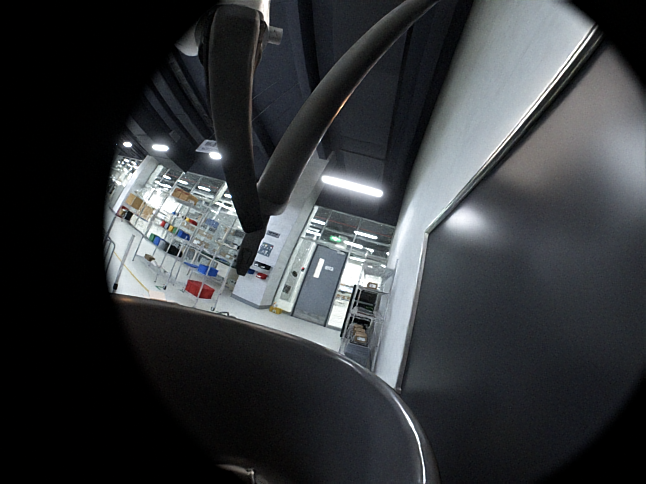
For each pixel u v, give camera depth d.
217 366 0.145
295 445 0.133
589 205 0.131
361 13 1.047
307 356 0.212
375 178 3.606
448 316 0.385
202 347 0.138
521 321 0.187
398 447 0.084
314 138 0.080
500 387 0.171
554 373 0.115
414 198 2.560
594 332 0.094
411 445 0.076
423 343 0.471
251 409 0.146
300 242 4.743
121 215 2.611
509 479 0.075
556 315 0.142
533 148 0.234
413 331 0.593
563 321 0.131
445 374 0.306
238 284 3.279
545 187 0.201
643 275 0.065
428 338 0.450
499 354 0.200
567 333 0.121
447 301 0.415
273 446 0.126
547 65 0.282
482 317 0.267
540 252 0.190
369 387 0.162
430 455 0.064
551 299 0.155
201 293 1.725
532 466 0.068
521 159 0.263
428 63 2.232
